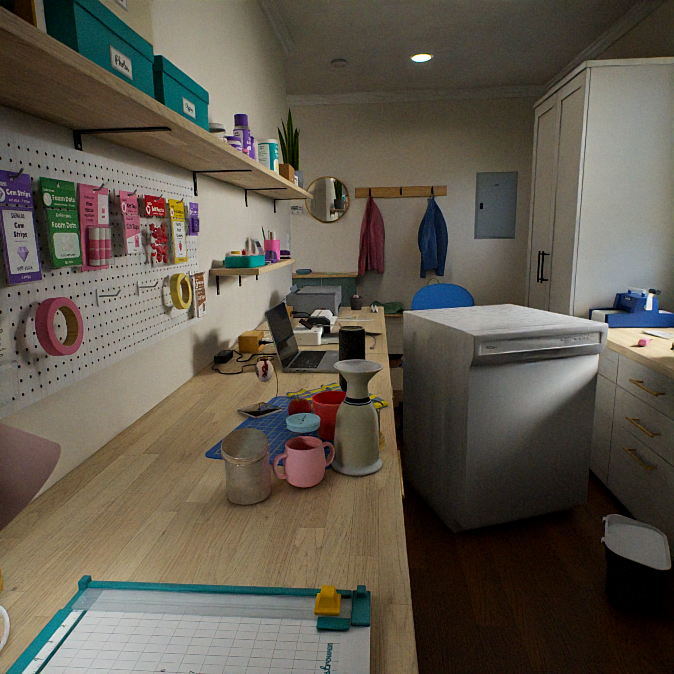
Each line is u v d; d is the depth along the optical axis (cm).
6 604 69.6
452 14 325.0
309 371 183.7
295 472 98.0
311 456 97.8
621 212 274.1
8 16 57.9
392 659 59.4
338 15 323.3
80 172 109.7
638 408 209.7
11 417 92.0
